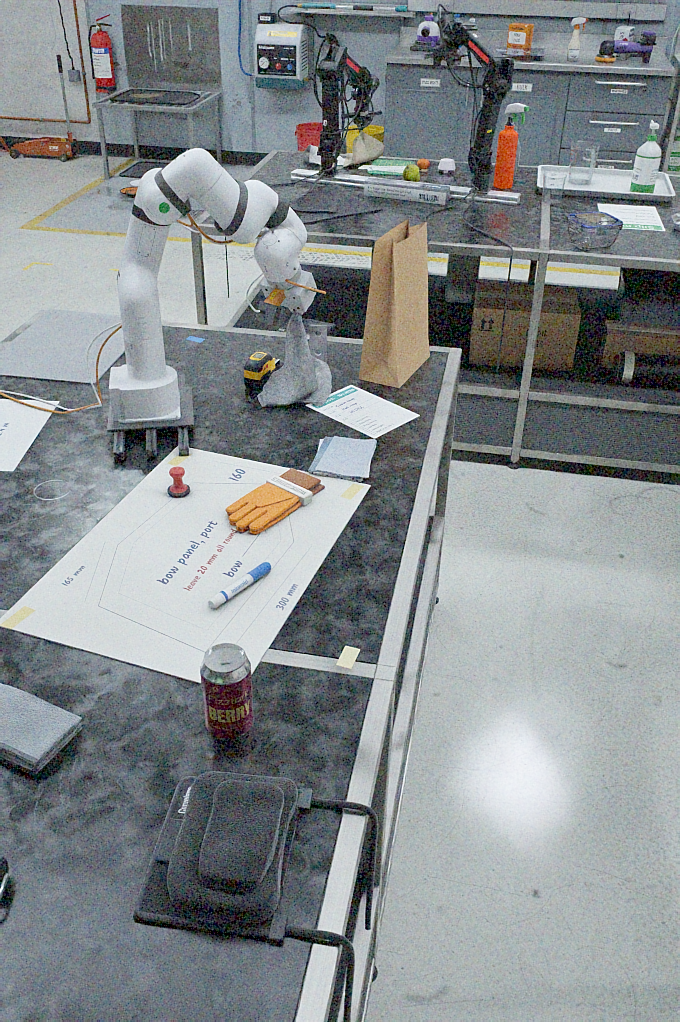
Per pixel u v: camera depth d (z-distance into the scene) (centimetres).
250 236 178.8
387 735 141.4
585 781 222.8
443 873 201.3
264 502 169.3
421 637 217.2
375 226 317.0
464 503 323.3
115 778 119.3
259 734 125.9
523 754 229.5
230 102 689.5
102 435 193.7
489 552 299.5
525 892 197.8
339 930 102.4
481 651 260.4
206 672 118.5
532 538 306.4
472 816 213.8
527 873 201.6
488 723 237.8
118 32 677.3
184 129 707.1
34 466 182.9
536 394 325.0
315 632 143.3
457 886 198.7
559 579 288.3
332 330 361.7
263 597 149.8
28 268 514.1
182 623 144.2
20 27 689.0
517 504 323.2
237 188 174.9
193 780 118.2
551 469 343.3
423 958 185.2
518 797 218.5
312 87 671.0
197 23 663.4
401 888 198.1
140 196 177.3
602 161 601.3
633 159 597.0
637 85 573.2
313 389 207.8
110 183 663.4
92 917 103.2
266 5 648.4
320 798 116.2
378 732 126.5
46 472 181.1
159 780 119.2
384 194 346.1
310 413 203.2
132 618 145.0
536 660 257.7
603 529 311.3
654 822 213.2
